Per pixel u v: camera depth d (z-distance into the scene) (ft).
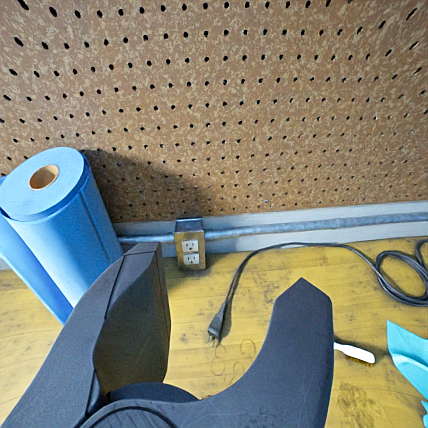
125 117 1.152
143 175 1.365
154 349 0.441
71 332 0.281
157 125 1.188
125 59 0.995
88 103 1.094
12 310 1.672
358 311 1.620
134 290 0.359
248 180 1.437
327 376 0.243
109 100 1.096
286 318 0.304
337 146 1.331
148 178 1.380
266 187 1.481
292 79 1.093
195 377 1.428
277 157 1.351
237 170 1.480
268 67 1.055
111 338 0.311
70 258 1.094
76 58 0.972
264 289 1.735
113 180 1.372
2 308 1.685
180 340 1.551
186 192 1.462
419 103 1.205
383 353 1.467
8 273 1.840
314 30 0.968
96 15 0.888
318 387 0.232
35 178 1.050
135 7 0.883
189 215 1.584
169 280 1.789
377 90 1.140
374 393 1.356
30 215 0.908
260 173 1.412
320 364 0.253
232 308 1.662
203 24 0.938
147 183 1.401
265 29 1.025
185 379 1.423
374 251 1.889
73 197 0.994
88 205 1.080
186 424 0.210
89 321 0.294
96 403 0.226
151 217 1.572
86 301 0.321
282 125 1.233
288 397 0.224
